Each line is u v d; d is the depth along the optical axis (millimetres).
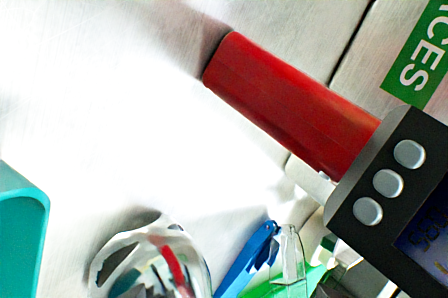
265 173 324
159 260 229
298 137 180
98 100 177
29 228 156
